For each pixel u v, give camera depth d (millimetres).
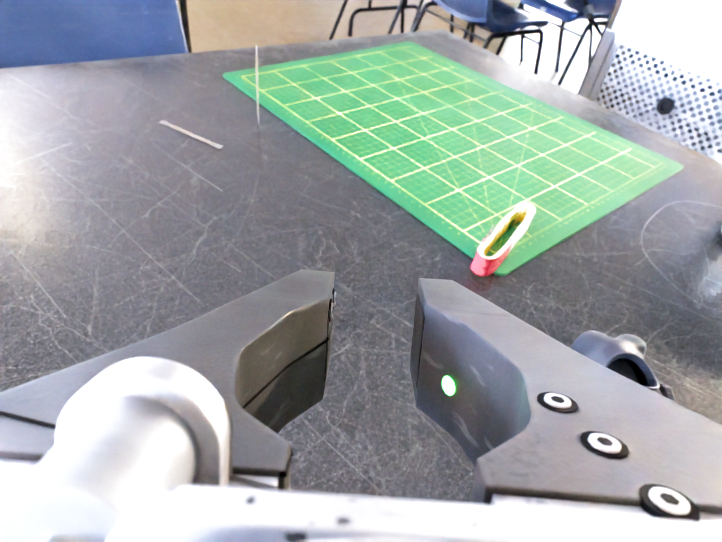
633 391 76
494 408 89
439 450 297
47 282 365
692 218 526
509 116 671
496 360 88
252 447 57
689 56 1583
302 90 665
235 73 684
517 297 406
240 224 440
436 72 768
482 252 410
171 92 624
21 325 334
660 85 1746
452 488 281
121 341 333
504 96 723
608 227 497
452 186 520
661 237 493
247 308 100
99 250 396
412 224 467
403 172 532
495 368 89
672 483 56
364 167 531
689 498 54
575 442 63
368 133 591
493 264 411
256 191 481
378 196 497
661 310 412
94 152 503
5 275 366
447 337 105
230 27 3103
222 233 428
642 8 1655
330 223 455
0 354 316
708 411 340
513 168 563
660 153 637
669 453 62
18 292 355
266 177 501
